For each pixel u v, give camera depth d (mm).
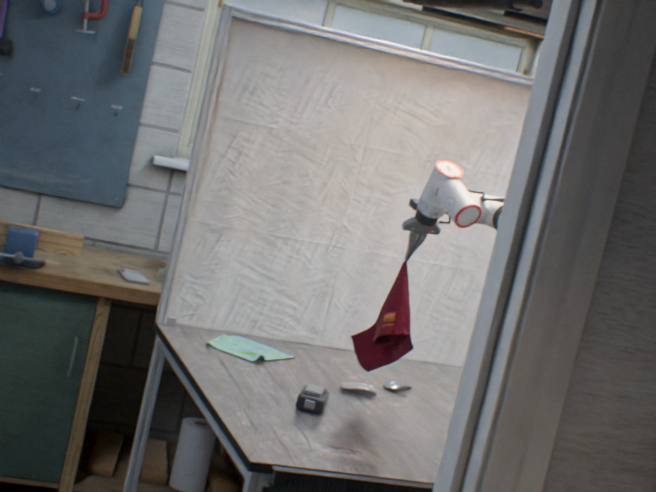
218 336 4163
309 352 4231
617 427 1518
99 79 4727
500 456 1474
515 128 4419
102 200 4809
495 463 1476
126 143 4793
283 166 4208
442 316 4478
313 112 4199
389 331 3680
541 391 1467
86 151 4762
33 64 4661
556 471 1509
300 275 4291
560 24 1463
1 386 4253
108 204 4817
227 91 4105
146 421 4187
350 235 4316
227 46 4076
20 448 4306
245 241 4219
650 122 1459
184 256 4165
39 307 4238
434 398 3996
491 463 1476
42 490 4787
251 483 3017
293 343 4309
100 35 4700
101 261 4586
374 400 3805
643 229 1481
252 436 3186
